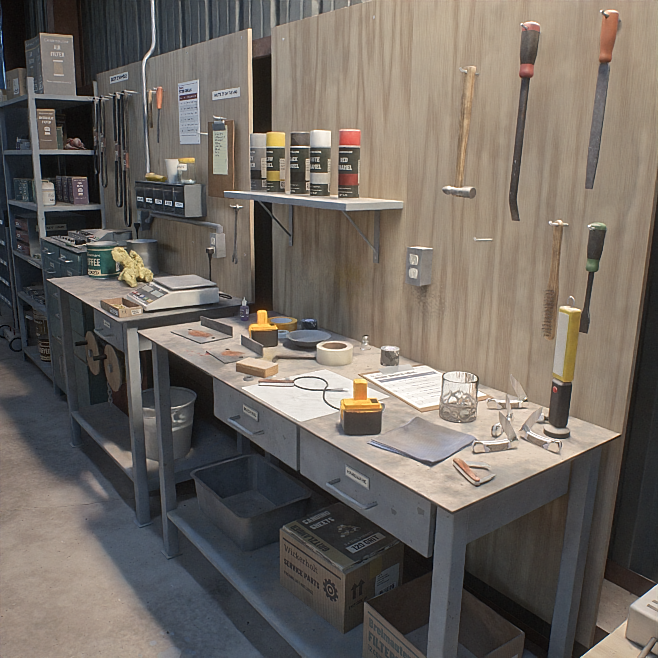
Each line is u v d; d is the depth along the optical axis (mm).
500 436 1458
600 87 1355
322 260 2314
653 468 1682
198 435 3120
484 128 1669
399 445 1390
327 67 2140
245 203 2688
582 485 1506
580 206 1484
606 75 1342
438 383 1788
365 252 2119
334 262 2260
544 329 1568
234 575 2072
